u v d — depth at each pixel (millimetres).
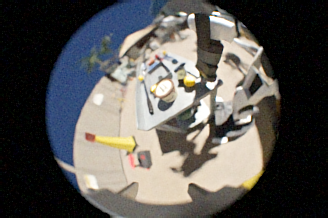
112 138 1171
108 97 2686
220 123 605
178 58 490
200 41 83
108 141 1020
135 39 5575
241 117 243
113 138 1192
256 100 109
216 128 618
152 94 496
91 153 979
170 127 586
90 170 581
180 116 671
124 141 1336
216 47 82
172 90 297
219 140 542
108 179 838
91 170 611
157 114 396
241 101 217
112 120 2372
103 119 2013
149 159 1104
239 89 239
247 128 348
